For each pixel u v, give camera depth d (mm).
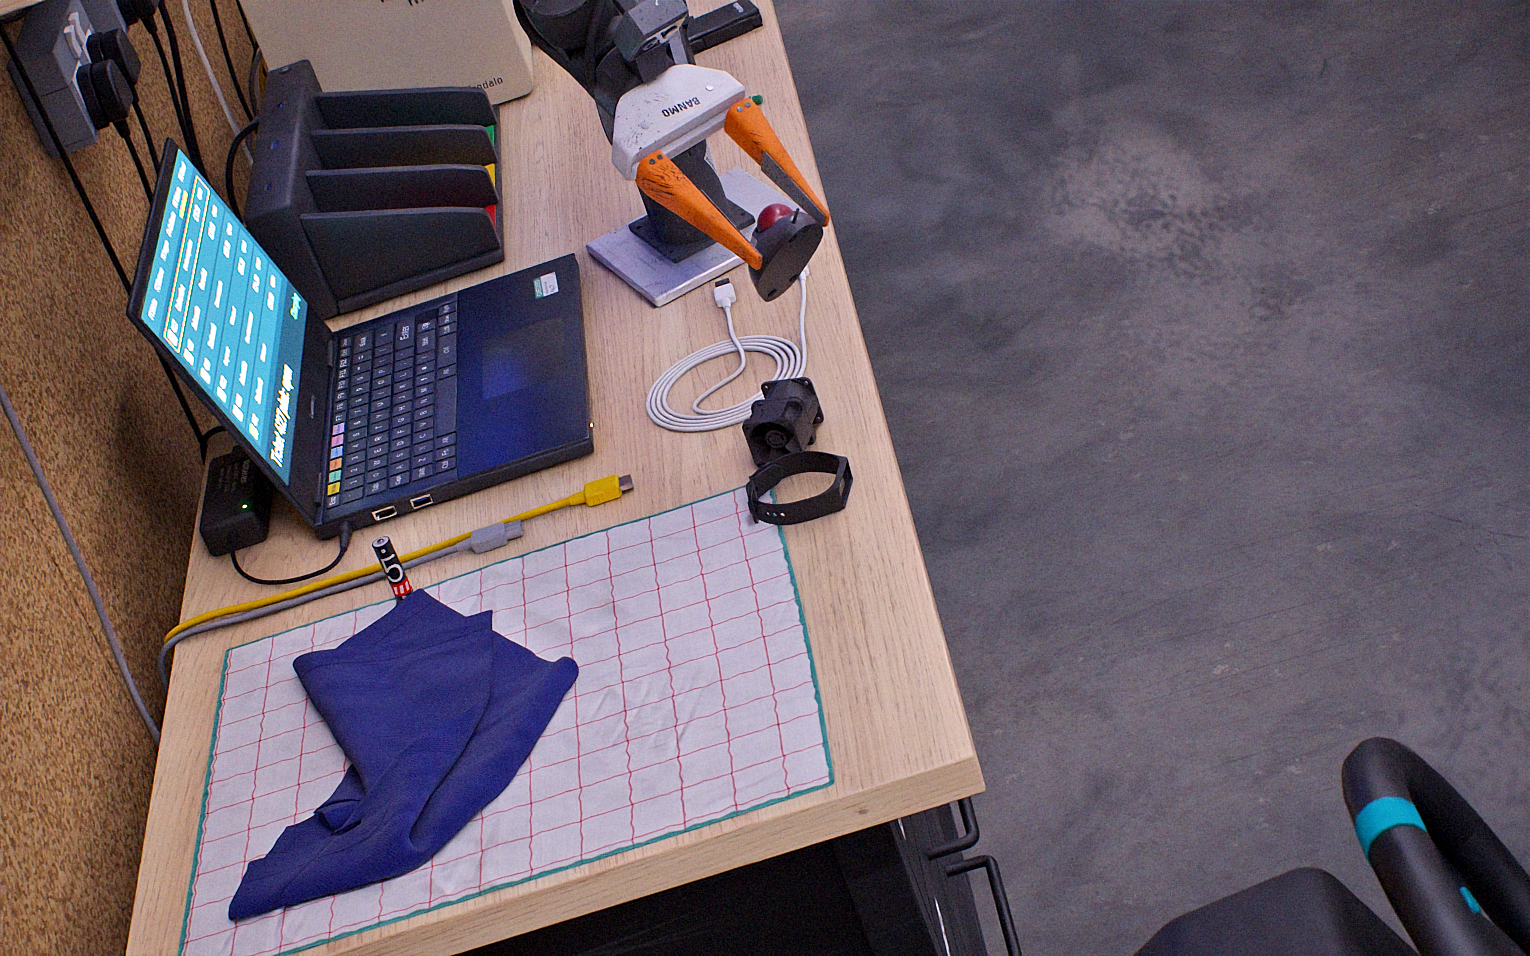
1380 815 1213
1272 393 3292
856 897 1745
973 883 2731
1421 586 2899
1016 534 3214
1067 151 3986
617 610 1906
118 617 2095
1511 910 1382
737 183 2397
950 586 3169
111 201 2433
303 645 1998
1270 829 2661
